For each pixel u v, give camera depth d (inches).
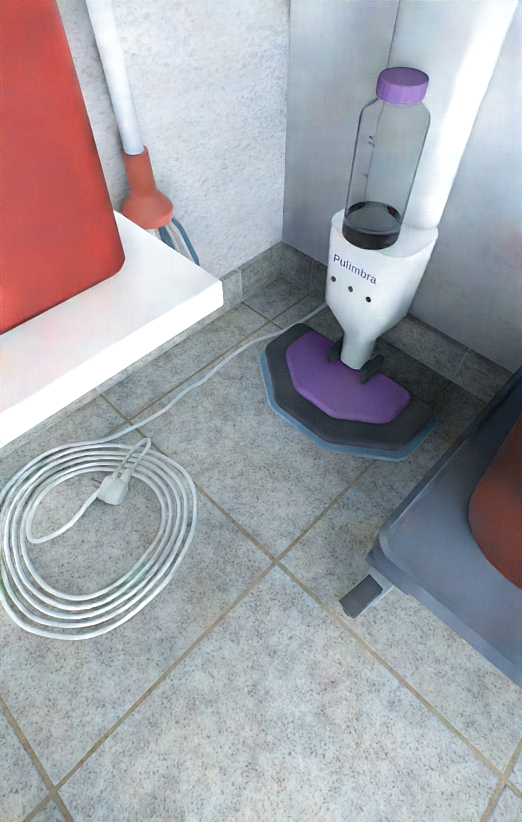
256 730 19.59
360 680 20.74
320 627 22.00
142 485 26.17
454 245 25.32
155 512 25.24
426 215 19.39
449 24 14.81
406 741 19.49
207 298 9.89
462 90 15.68
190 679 20.64
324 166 28.17
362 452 27.30
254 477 26.61
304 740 19.43
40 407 8.27
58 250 8.47
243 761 18.99
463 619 16.10
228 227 29.96
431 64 15.78
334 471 26.93
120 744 19.25
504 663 15.80
